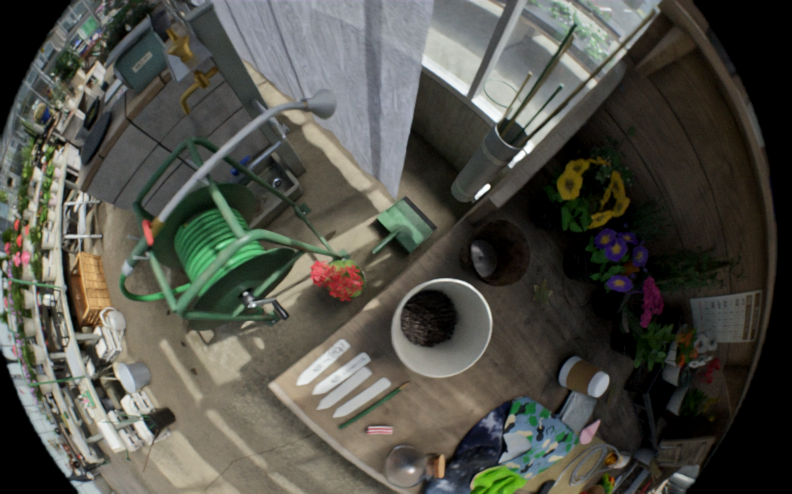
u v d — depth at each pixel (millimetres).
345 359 359
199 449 936
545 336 366
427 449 329
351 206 1231
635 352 282
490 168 639
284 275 823
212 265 370
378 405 341
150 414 785
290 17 515
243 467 939
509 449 294
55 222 655
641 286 269
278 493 908
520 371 356
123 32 627
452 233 396
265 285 661
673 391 266
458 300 337
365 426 338
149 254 369
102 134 425
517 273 308
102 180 515
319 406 342
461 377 355
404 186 1253
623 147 315
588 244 337
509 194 290
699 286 168
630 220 347
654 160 256
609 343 360
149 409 910
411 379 355
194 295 367
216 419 1002
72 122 868
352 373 354
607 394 336
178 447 915
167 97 566
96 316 938
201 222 577
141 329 1074
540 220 369
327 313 1140
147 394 983
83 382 481
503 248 355
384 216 1153
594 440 308
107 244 1167
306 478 952
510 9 382
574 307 375
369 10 323
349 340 365
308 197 1237
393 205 1203
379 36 382
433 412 344
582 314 372
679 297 299
